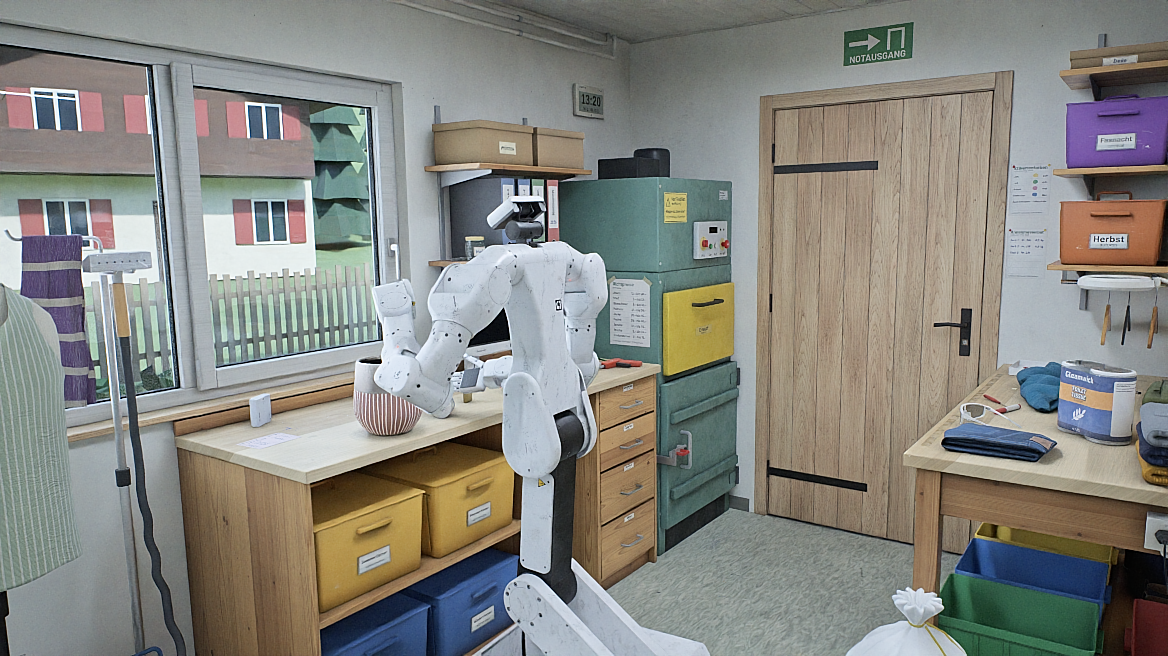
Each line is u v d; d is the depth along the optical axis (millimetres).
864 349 3810
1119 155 2811
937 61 3476
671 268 3620
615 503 3338
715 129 4106
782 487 4137
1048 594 2398
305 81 2792
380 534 2367
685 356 3716
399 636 2452
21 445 1632
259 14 2602
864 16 3625
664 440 3625
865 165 3700
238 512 2309
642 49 4289
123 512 2224
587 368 2298
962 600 2532
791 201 3926
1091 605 2339
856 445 3889
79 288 2090
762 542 3858
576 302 2234
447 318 1776
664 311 3573
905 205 3626
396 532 2416
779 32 3856
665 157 3966
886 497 3836
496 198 3151
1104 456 2121
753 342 4129
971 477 2124
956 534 3673
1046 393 2675
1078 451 2169
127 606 2394
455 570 2789
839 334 3870
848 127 3729
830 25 3715
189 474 2442
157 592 2464
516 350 2049
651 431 3535
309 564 2140
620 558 3400
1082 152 2870
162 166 2457
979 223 3462
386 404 2362
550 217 3385
